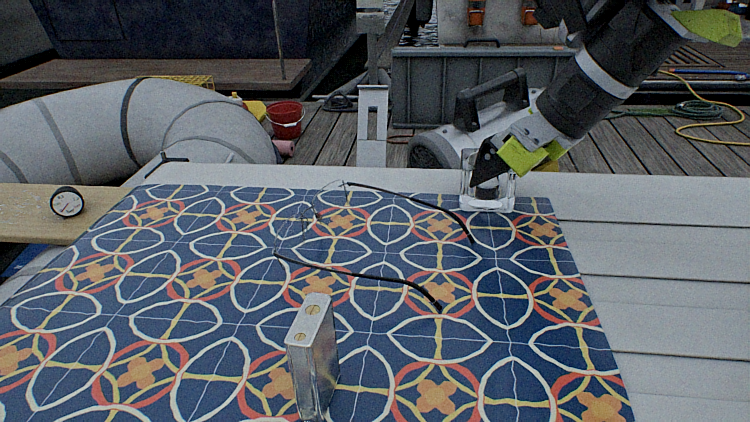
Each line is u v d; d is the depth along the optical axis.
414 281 0.403
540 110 0.419
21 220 0.907
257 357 0.339
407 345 0.344
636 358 0.333
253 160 1.300
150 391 0.317
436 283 0.400
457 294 0.387
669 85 2.629
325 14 3.649
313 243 0.455
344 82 4.309
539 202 0.504
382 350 0.340
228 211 0.510
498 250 0.436
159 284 0.411
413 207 0.504
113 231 0.486
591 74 0.379
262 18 3.263
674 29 0.334
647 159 1.821
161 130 1.488
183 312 0.381
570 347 0.337
